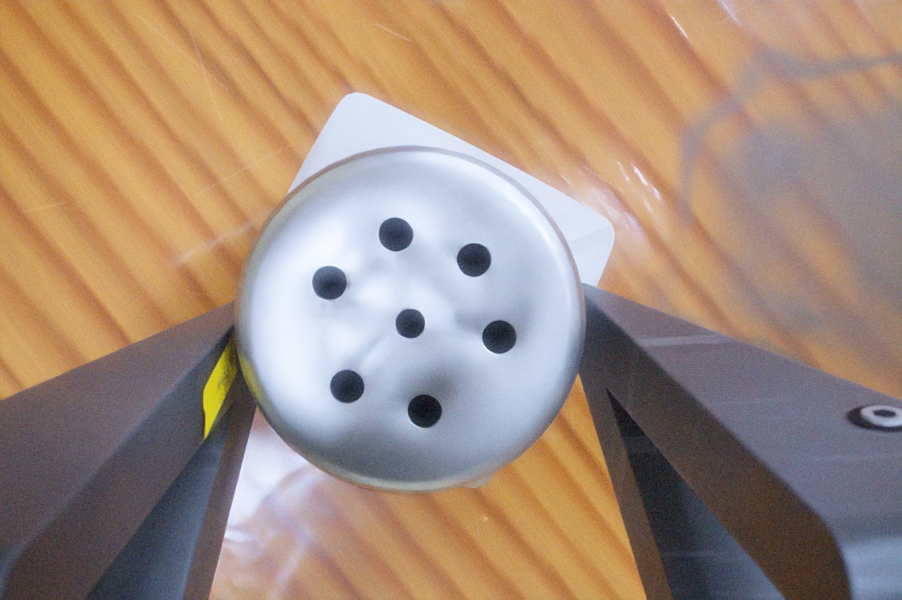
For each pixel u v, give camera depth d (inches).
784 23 8.35
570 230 5.85
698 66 8.36
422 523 8.55
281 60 8.28
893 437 3.47
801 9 8.34
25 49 8.23
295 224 4.61
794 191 8.42
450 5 8.28
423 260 4.64
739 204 8.42
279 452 8.49
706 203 8.43
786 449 3.42
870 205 8.44
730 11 8.33
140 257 8.36
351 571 8.57
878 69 8.39
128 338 8.40
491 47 8.31
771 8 8.34
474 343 4.67
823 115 8.40
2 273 8.34
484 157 5.81
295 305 4.64
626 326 4.85
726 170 8.39
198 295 8.39
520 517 8.57
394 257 4.63
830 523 2.93
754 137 8.38
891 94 8.40
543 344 4.67
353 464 4.69
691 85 8.36
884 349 8.52
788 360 4.27
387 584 8.58
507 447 4.71
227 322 5.06
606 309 5.14
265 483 8.50
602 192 8.41
